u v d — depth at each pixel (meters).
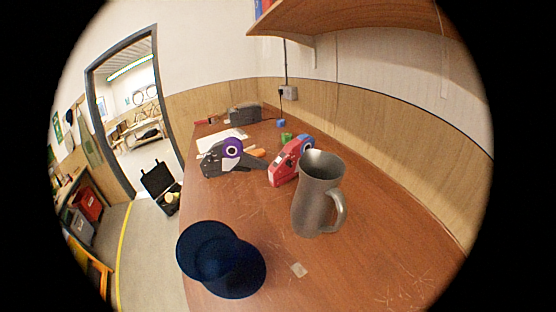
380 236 0.260
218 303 0.158
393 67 0.261
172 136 1.344
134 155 2.648
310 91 0.713
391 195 0.365
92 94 0.550
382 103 0.355
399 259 0.175
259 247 0.298
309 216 0.256
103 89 2.389
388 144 0.373
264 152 0.646
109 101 3.009
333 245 0.280
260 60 1.215
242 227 0.351
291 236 0.321
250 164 0.535
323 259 0.252
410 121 0.270
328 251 0.268
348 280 0.187
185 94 1.220
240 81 1.399
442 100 0.140
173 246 0.953
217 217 0.378
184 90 1.195
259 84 1.425
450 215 0.118
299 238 0.313
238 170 0.543
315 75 0.631
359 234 0.288
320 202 0.235
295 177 0.519
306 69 0.676
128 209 1.207
